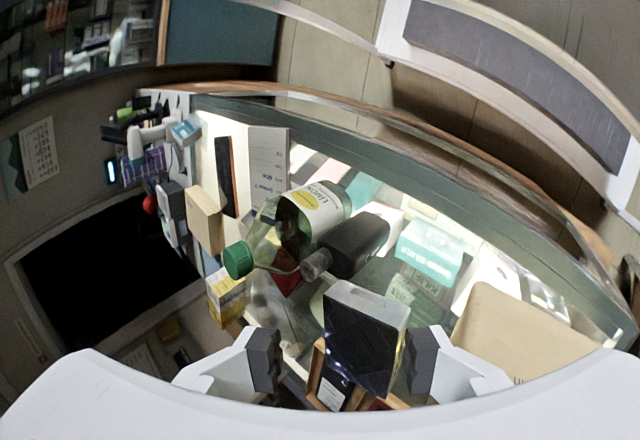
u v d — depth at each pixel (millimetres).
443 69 705
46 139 507
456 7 169
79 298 3114
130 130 430
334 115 651
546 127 537
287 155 332
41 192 568
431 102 959
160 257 4980
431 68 731
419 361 74
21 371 455
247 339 82
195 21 802
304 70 1304
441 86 901
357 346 312
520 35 138
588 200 602
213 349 1700
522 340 154
